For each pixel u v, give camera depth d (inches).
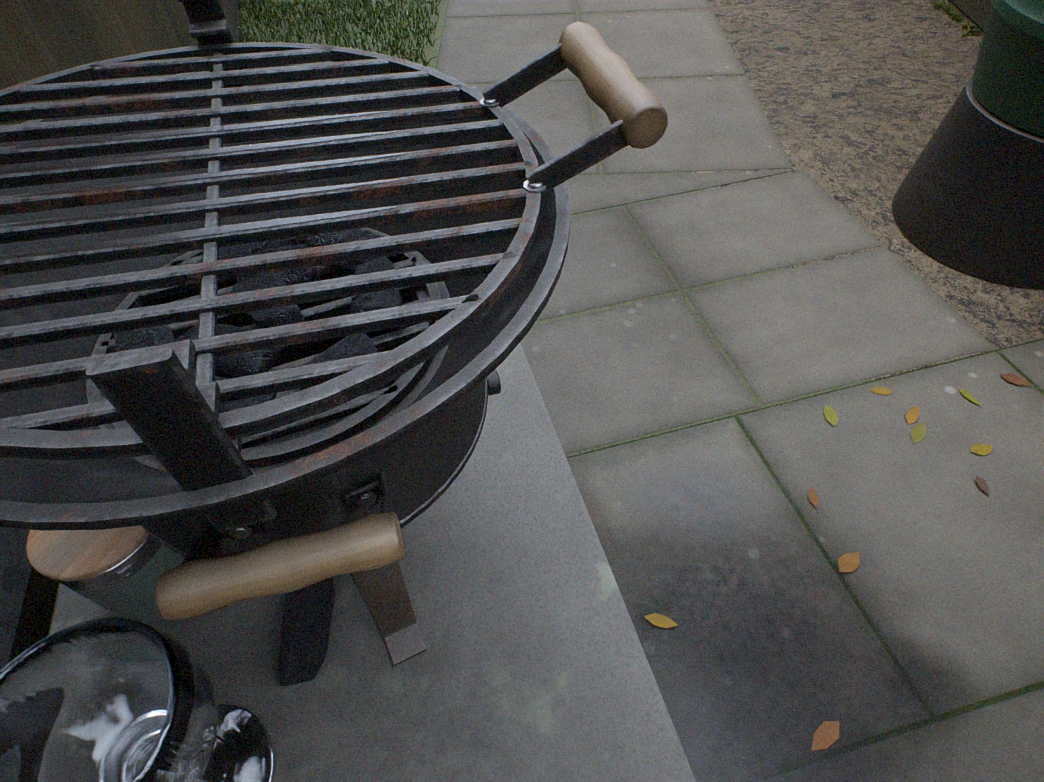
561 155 12.07
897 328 54.99
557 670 19.03
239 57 16.02
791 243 62.97
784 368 52.44
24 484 9.88
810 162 72.35
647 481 45.86
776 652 37.98
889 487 45.00
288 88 15.04
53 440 8.24
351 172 12.98
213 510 8.69
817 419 48.99
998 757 34.38
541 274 11.42
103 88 14.90
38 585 22.32
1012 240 55.49
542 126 79.56
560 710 18.33
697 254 62.35
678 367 52.88
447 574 21.07
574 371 52.94
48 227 11.27
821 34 94.11
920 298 57.30
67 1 36.60
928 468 45.91
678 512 44.17
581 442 48.25
